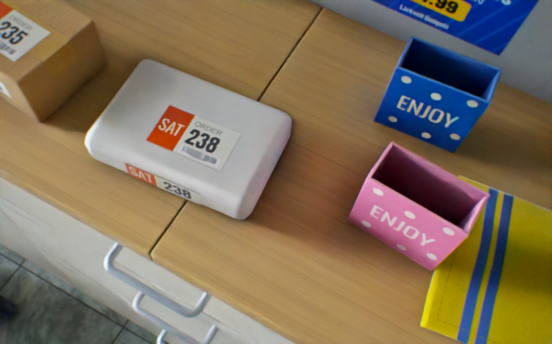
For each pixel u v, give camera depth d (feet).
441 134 1.935
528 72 2.068
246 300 1.687
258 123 1.837
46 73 1.832
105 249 2.334
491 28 1.993
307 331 1.651
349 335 1.653
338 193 1.888
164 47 2.166
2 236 3.948
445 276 1.746
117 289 3.163
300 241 1.792
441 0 2.004
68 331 4.449
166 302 1.913
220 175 1.731
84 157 1.903
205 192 1.719
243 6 2.299
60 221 2.329
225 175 1.732
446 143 1.964
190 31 2.215
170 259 1.738
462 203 1.644
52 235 2.748
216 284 1.706
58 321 4.483
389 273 1.756
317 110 2.058
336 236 1.808
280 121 1.847
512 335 1.669
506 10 1.906
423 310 1.704
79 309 4.539
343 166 1.943
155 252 1.747
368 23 2.267
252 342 2.355
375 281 1.740
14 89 1.807
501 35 1.996
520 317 1.701
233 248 1.767
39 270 4.681
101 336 4.443
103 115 1.826
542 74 2.045
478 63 1.795
